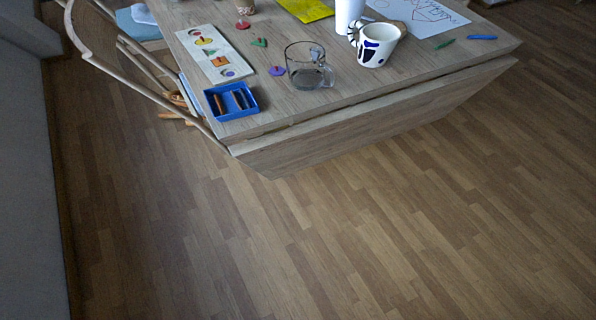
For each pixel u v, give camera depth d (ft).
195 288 2.975
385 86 1.559
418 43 1.764
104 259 3.128
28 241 2.788
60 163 3.776
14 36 4.315
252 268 3.093
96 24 1.908
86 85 4.654
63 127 4.158
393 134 2.812
